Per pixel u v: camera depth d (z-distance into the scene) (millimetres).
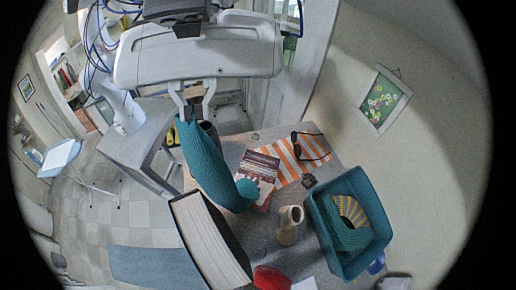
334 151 545
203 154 173
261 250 301
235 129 1798
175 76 118
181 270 694
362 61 317
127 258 595
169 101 677
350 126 439
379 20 191
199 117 143
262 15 111
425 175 150
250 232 337
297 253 291
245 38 125
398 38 164
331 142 557
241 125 1850
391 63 220
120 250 621
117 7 546
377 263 195
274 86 1021
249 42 125
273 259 281
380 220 274
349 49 349
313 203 318
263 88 1238
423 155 163
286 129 610
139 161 431
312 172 476
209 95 139
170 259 744
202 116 144
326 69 491
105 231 686
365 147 380
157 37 102
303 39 562
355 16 261
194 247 136
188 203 179
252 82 1525
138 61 102
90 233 558
